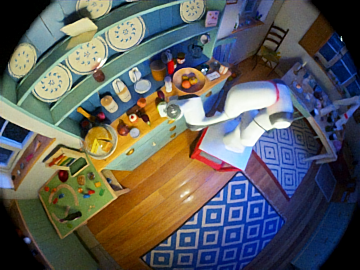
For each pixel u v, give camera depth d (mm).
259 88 412
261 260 1477
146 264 1452
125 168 1481
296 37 1501
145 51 760
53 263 685
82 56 587
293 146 1976
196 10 785
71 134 784
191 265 1473
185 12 757
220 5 691
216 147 1095
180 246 1555
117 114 1046
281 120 425
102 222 1589
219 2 673
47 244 833
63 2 255
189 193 1758
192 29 840
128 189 1698
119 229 1582
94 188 1202
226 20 1109
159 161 1854
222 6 687
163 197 1736
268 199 1751
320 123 1282
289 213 1685
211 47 1105
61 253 924
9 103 281
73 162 1246
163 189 1760
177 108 556
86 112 909
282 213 1687
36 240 715
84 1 329
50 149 932
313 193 1766
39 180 1037
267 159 1903
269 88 397
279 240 1564
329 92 1565
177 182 1790
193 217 1669
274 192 1779
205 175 1826
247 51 2197
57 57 386
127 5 471
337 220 1197
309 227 1592
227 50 1724
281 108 424
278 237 1580
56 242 990
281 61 2128
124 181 1763
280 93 431
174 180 1796
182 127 1754
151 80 1139
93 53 623
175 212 1686
